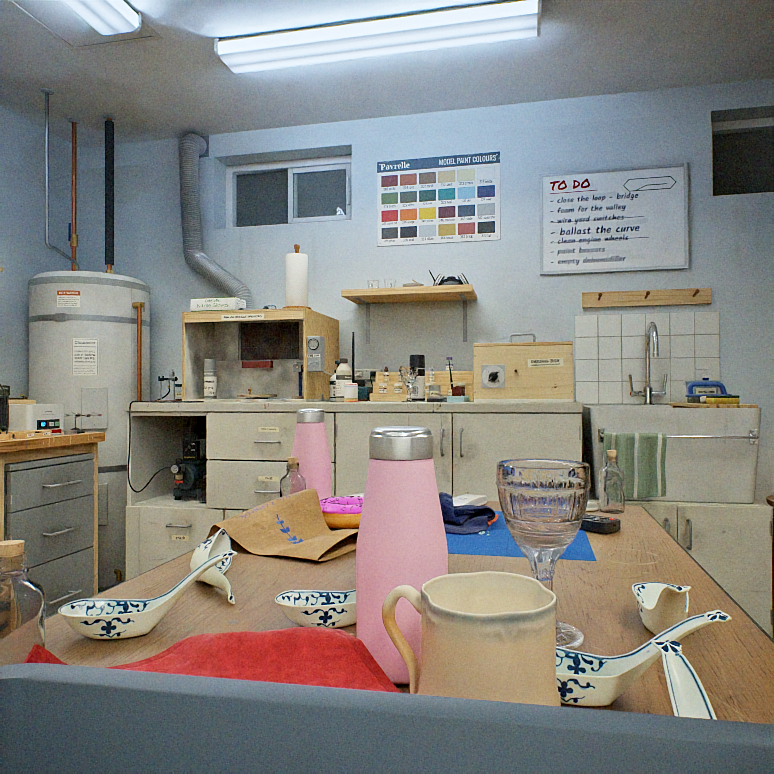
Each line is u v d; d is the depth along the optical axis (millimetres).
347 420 2554
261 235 3306
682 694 327
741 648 493
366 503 452
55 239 3363
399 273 3144
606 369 2921
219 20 2343
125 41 2472
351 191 3338
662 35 2453
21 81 2793
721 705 404
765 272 2786
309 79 2786
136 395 3064
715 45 2525
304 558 748
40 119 3180
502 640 298
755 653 484
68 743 259
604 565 731
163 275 3428
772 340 2778
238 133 3340
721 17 2337
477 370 2479
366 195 3185
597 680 397
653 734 220
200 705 250
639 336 2891
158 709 253
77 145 3515
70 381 2884
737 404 2286
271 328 3074
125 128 3292
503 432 2419
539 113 3004
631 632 527
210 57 2600
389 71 2719
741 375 2803
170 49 2539
